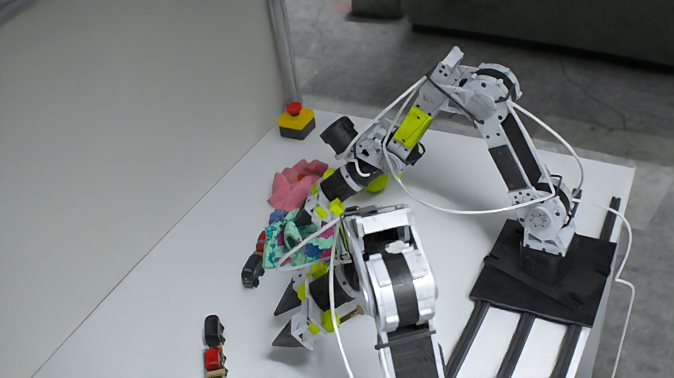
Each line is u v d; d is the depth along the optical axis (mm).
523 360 1146
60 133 1193
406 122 1186
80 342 1291
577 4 3560
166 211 1511
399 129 1203
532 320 1187
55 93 1162
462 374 1140
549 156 1587
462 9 3941
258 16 1662
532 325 1198
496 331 1204
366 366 1179
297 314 1087
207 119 1574
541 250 1201
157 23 1357
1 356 1152
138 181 1410
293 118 1742
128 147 1362
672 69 3508
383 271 775
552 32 3740
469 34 4043
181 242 1497
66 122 1201
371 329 1244
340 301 1083
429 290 769
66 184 1231
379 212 963
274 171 1665
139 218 1435
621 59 3639
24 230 1159
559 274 1214
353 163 1334
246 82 1679
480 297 1237
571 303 1183
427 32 4181
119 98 1310
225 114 1631
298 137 1755
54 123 1175
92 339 1294
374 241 1011
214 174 1642
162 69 1402
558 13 3651
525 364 1138
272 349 1232
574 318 1168
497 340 1188
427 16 4088
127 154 1364
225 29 1559
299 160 1689
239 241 1477
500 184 1526
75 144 1232
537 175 1170
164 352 1252
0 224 1107
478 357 1164
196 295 1362
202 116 1555
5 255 1129
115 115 1310
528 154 1158
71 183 1242
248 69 1675
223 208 1574
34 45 1094
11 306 1159
